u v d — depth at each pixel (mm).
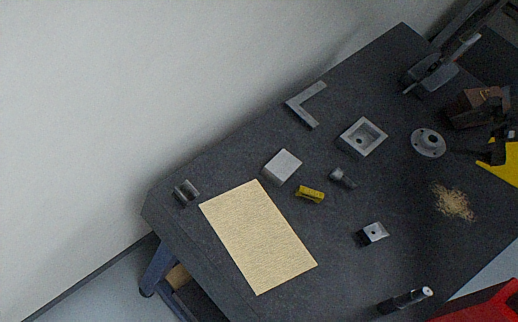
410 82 1368
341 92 1381
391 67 1416
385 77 1402
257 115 1665
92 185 1240
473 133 1326
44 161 976
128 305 2052
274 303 1140
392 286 1156
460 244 1198
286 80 1549
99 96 905
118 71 876
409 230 1213
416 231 1212
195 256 1235
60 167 1043
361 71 1411
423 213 1231
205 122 1390
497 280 2096
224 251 1191
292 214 1230
